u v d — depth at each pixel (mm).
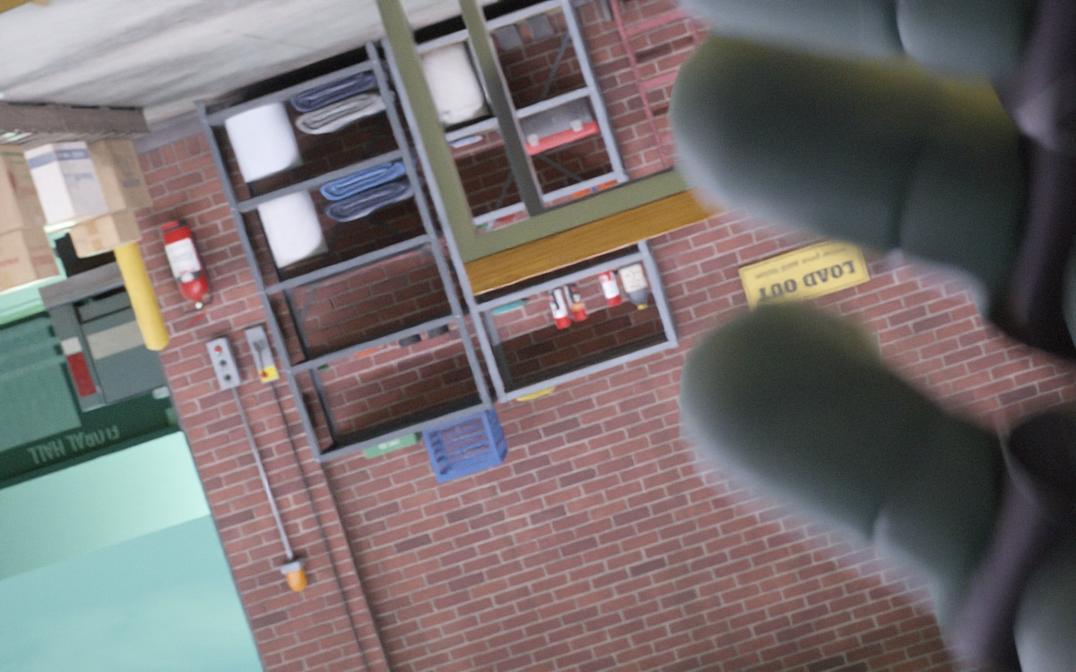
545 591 10578
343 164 10450
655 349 9949
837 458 132
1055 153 121
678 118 134
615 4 10023
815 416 133
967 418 131
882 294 10297
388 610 10648
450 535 10584
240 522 10562
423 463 10564
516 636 10608
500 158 10382
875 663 10476
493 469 10539
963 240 126
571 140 9981
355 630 10547
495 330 10457
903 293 10288
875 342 143
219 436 10526
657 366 10419
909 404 132
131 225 9182
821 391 133
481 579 10593
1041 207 123
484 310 9998
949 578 131
